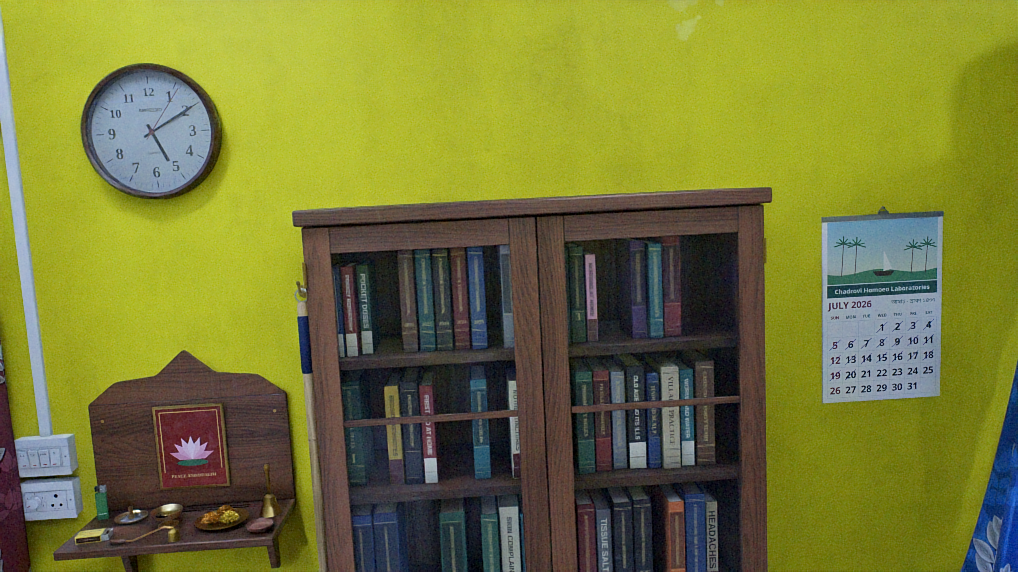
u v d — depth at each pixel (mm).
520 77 1824
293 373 1876
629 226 1533
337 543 1575
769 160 1879
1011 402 1936
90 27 1759
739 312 1566
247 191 1820
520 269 1531
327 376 1535
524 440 1572
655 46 1833
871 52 1863
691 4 1826
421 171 1837
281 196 1826
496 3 1802
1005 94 1892
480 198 1852
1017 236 1936
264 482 1889
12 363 1837
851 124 1880
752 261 1555
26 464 1819
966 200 1918
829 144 1883
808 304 1926
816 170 1889
